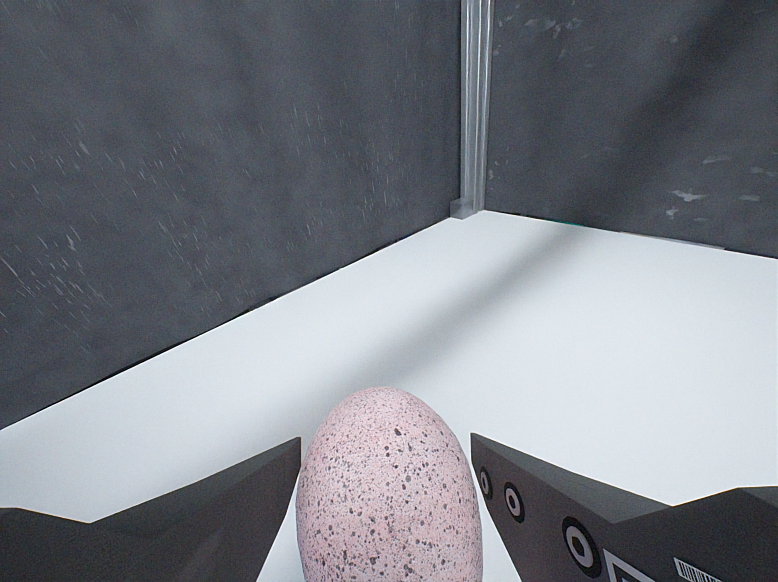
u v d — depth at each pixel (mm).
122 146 279
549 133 500
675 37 349
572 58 431
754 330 270
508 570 155
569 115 465
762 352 249
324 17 359
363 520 69
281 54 341
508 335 307
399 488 72
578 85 439
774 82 313
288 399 273
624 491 54
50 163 256
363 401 95
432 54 479
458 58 521
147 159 295
